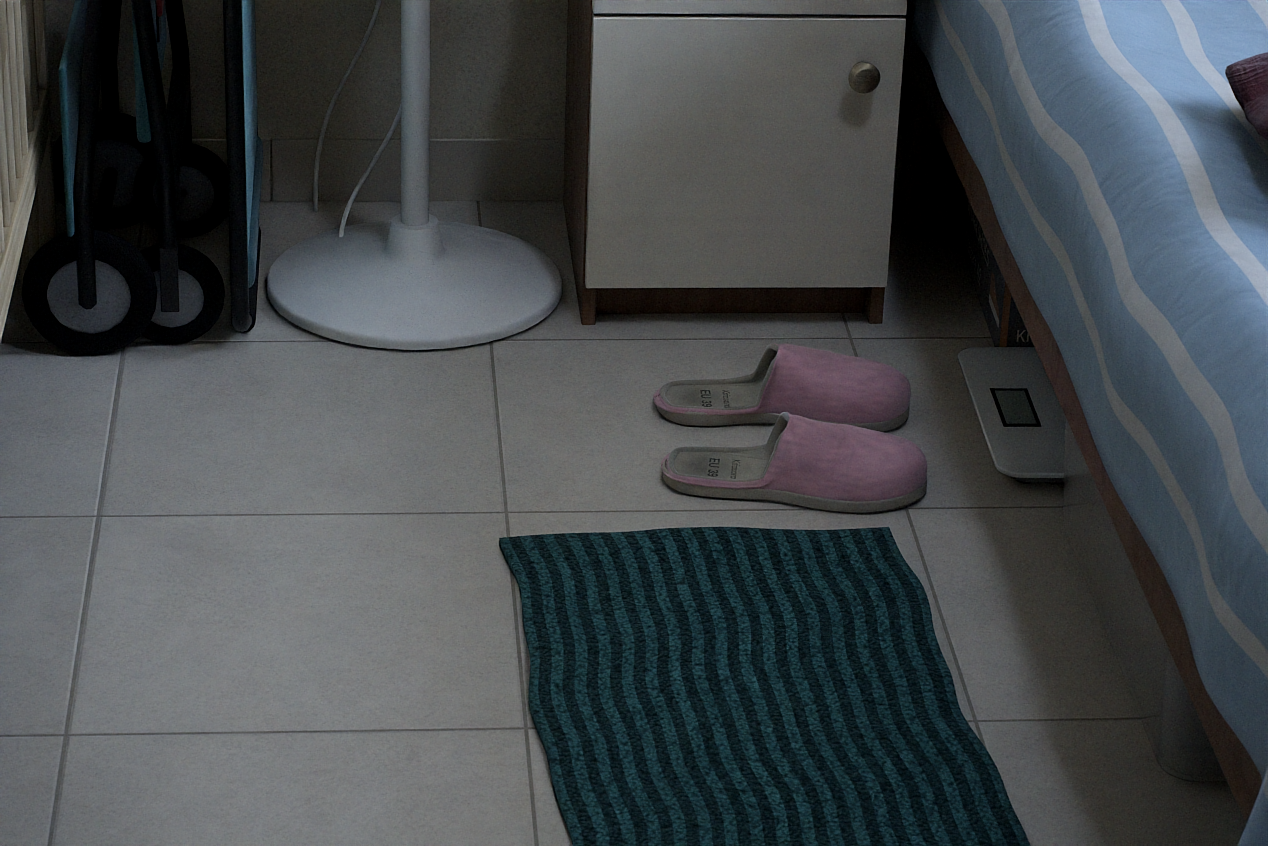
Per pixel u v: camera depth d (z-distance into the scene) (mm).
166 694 2827
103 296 3407
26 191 3241
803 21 3388
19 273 3626
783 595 3010
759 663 2897
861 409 3315
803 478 3169
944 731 2792
